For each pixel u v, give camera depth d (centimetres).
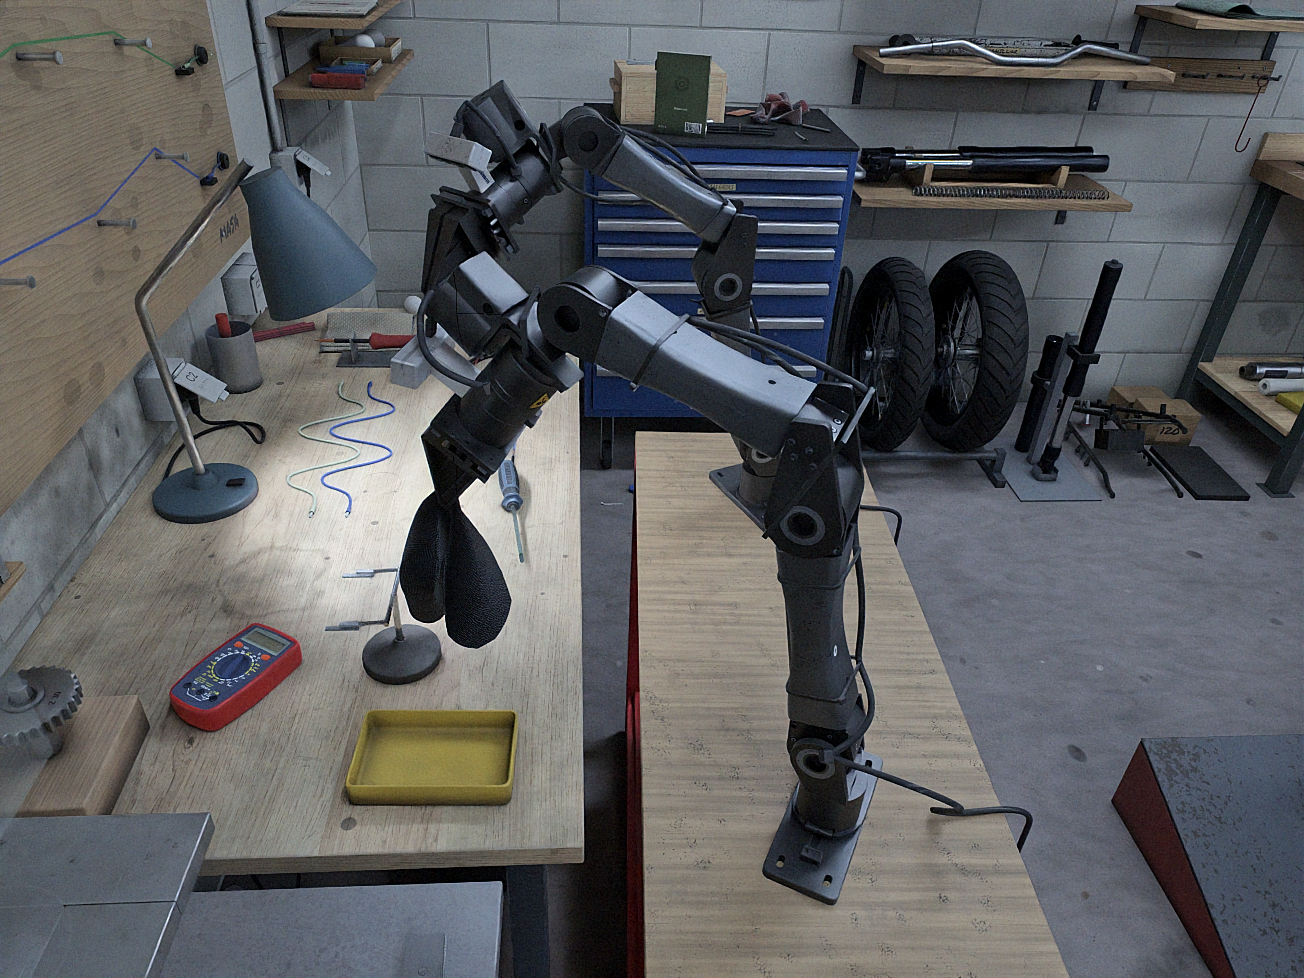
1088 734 205.0
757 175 234.0
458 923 73.7
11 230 101.7
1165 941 164.9
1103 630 234.3
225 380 158.1
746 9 260.3
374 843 87.4
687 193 111.7
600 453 296.8
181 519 127.7
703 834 93.0
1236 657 227.8
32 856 49.8
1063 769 196.5
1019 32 268.3
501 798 90.6
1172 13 249.9
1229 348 330.8
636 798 168.4
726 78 243.4
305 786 92.5
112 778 89.2
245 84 181.1
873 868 90.5
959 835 94.0
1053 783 193.3
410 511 132.6
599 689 210.8
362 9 200.6
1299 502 288.1
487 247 106.9
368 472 140.7
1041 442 295.5
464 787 89.6
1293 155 291.5
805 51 267.4
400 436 149.9
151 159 135.5
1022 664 222.8
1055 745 202.0
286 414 154.4
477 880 160.7
